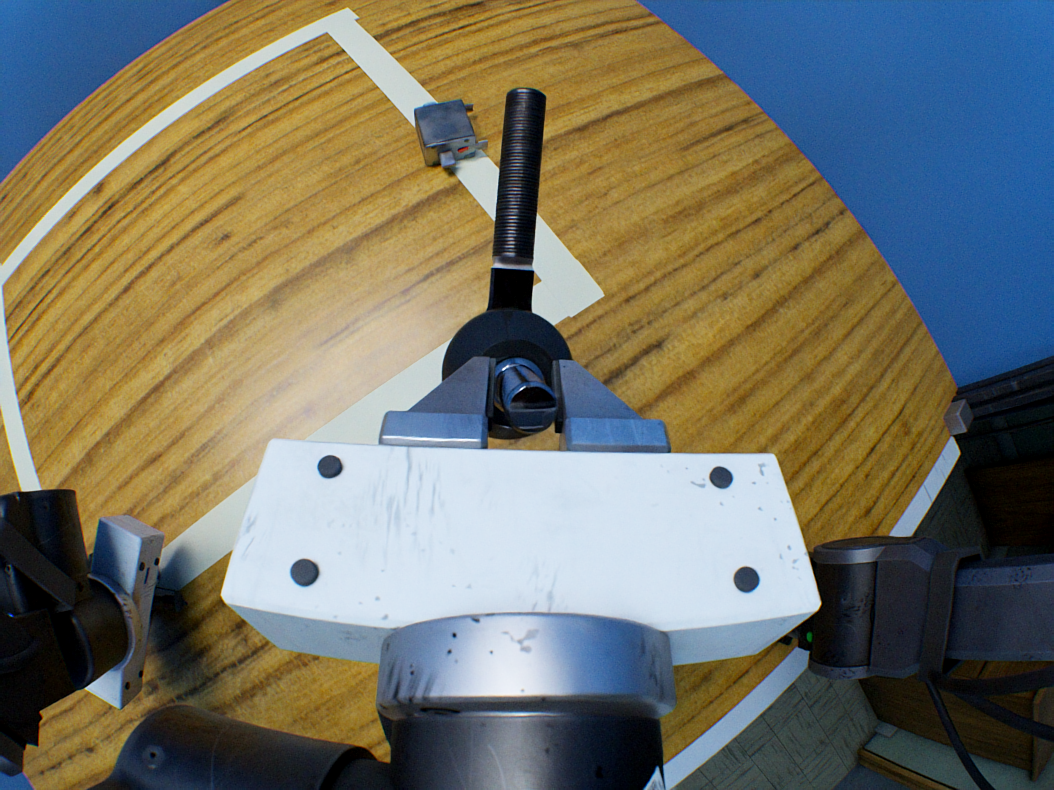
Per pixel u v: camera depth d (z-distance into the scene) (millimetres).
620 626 82
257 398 350
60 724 249
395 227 390
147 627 256
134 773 52
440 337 377
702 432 387
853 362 422
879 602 217
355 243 383
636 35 477
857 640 222
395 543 101
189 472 332
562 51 455
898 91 310
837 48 334
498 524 106
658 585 98
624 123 441
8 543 125
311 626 93
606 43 467
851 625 227
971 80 228
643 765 70
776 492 115
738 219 434
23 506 147
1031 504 1049
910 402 425
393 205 394
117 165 371
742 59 445
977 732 641
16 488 295
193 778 57
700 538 106
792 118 449
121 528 232
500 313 194
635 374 390
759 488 116
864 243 457
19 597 126
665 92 459
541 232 404
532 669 73
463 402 144
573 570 100
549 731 69
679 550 104
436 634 80
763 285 423
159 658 295
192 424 339
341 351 365
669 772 331
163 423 335
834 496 392
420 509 107
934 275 402
